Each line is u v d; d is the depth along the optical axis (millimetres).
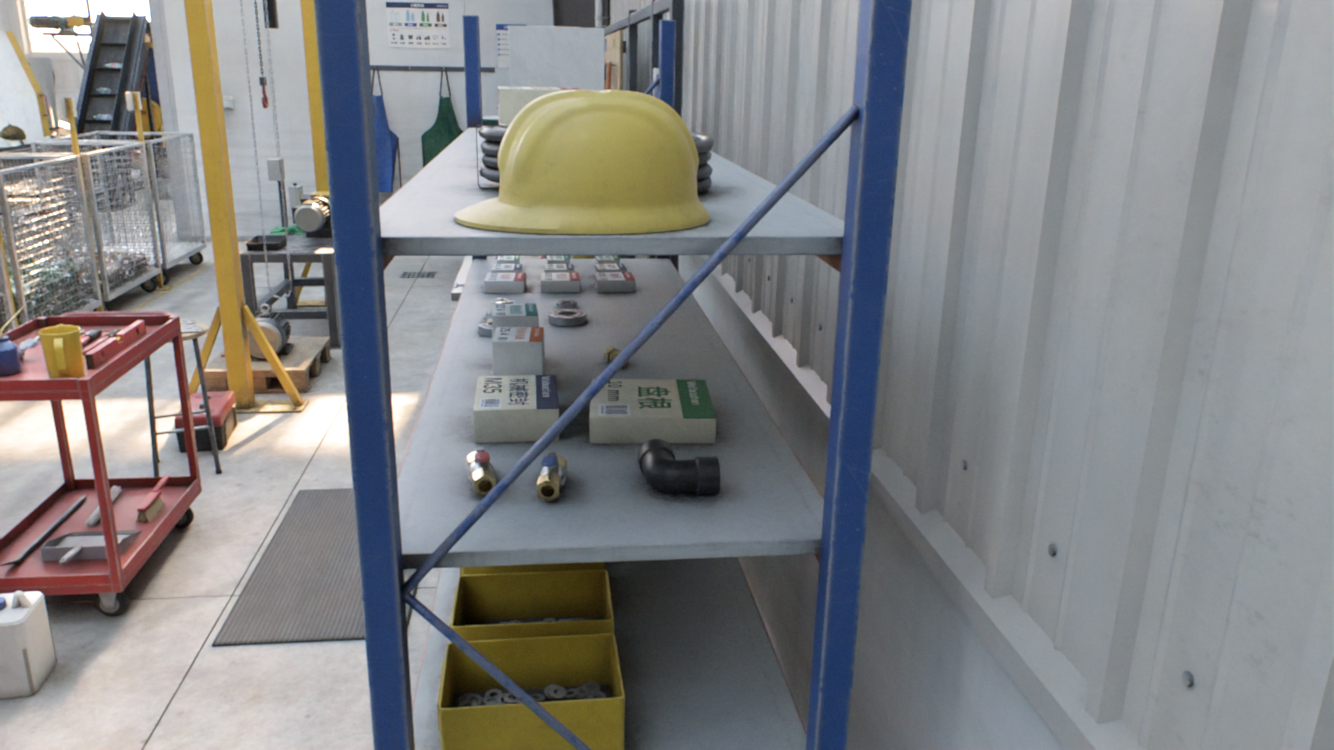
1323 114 658
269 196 10031
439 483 1272
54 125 12424
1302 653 684
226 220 4942
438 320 7137
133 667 3030
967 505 1228
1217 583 770
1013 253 1097
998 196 1131
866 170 980
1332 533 656
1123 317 890
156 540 3508
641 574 1767
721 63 2865
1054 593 1019
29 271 6531
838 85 1735
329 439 4871
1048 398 1025
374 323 970
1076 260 965
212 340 5139
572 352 1858
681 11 2719
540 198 1032
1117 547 878
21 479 4348
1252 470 730
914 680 1376
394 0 9622
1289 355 689
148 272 7622
